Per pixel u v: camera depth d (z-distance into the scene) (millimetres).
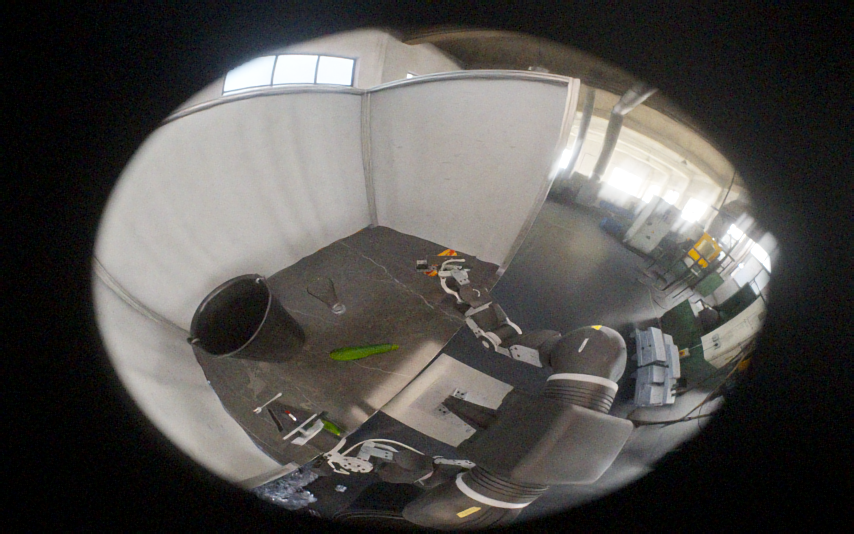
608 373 123
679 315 1060
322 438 151
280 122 282
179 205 208
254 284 403
